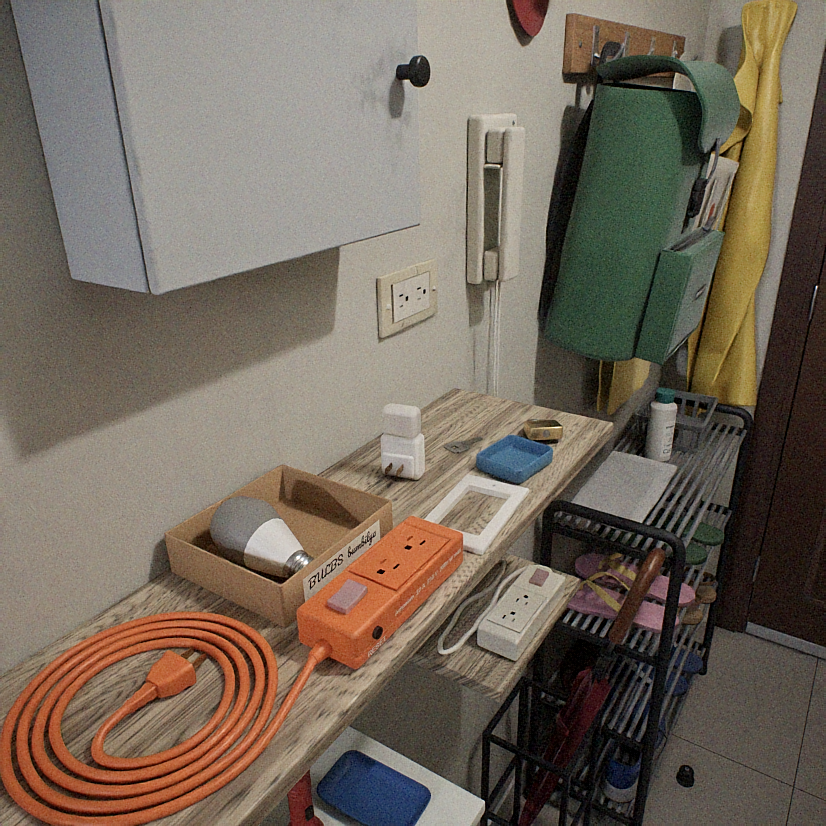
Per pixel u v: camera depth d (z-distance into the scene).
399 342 0.848
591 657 1.585
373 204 0.597
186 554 0.583
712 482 2.064
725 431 1.707
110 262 0.453
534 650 0.892
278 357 0.677
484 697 1.356
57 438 0.503
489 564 0.626
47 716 0.463
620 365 1.434
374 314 0.793
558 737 1.312
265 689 0.485
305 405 0.725
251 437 0.669
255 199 0.487
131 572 0.583
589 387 1.498
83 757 0.437
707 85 0.984
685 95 0.972
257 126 0.475
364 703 0.488
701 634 2.180
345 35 0.527
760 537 2.040
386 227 0.619
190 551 0.578
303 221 0.531
